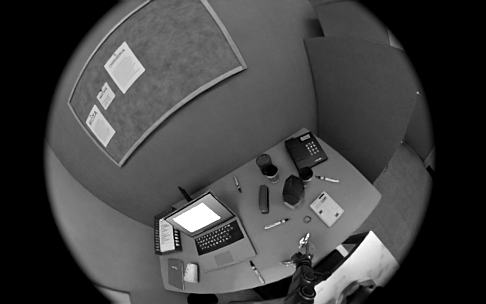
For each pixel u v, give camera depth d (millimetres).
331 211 375
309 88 610
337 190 427
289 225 443
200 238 546
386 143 270
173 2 136
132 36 171
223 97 518
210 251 475
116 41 138
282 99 612
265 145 777
